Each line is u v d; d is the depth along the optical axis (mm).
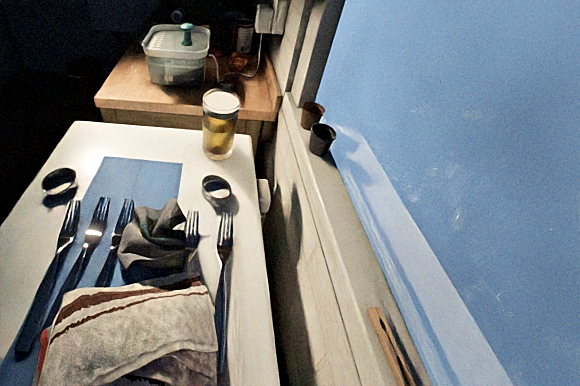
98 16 1829
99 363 298
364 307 321
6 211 1465
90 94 2277
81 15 2317
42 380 279
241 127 782
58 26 2386
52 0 2271
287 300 564
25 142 1885
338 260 369
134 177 582
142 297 358
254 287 422
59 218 504
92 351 304
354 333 320
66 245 455
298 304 501
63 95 2223
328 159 510
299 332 488
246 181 585
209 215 518
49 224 494
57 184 564
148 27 1154
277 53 802
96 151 642
